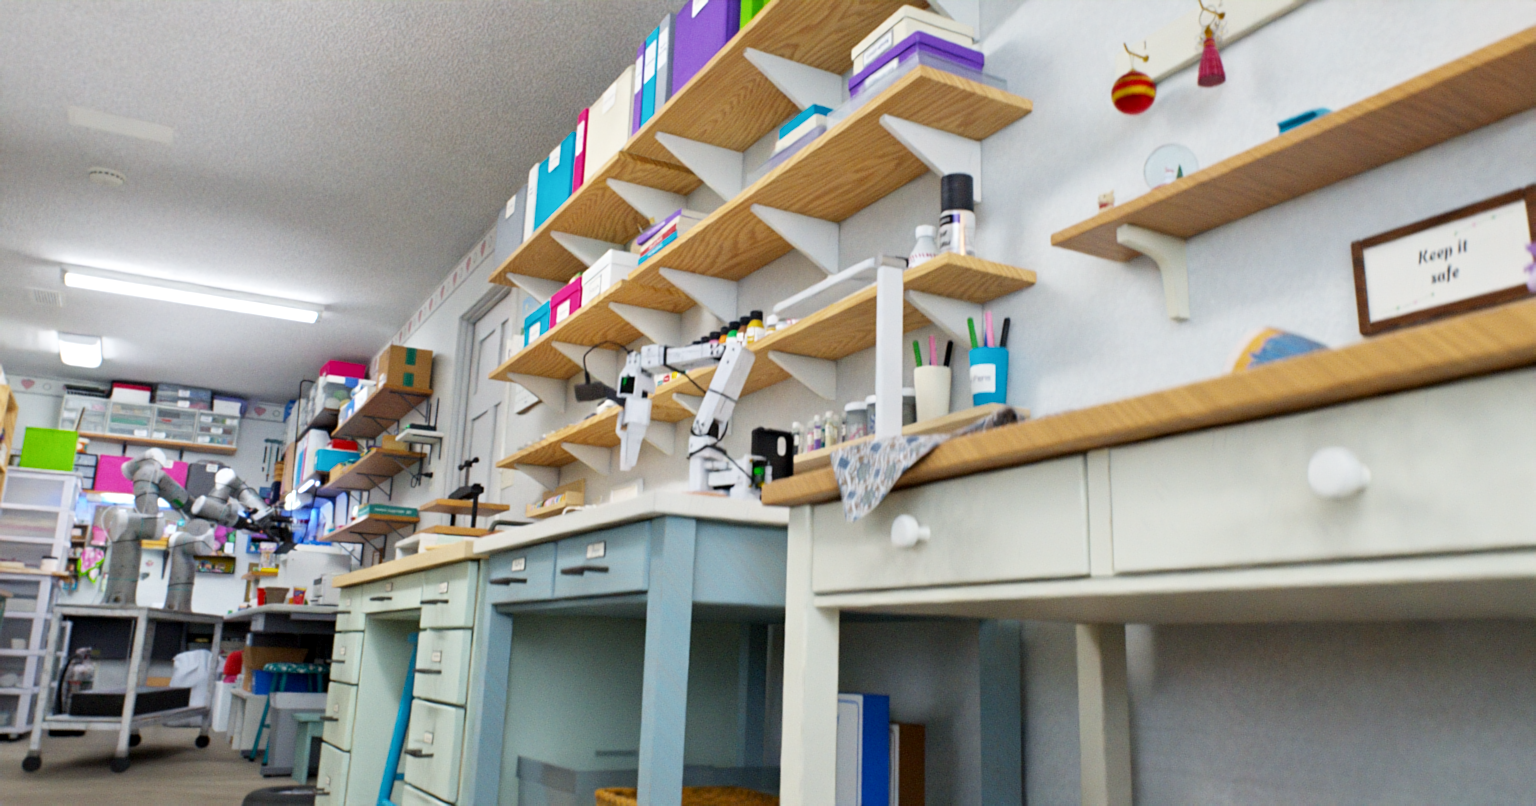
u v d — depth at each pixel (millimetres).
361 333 6816
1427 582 689
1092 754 1431
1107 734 1423
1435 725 1151
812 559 1271
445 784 2096
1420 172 1250
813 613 1258
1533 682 1077
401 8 3334
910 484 1129
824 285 1807
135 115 4072
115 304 6388
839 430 2232
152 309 6462
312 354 7348
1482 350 623
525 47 3526
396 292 6005
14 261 5709
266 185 4656
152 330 6902
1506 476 632
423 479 5507
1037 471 966
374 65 3666
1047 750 1619
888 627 1997
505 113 3964
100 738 6566
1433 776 1145
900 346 1668
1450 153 1223
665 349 1713
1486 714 1110
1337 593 803
